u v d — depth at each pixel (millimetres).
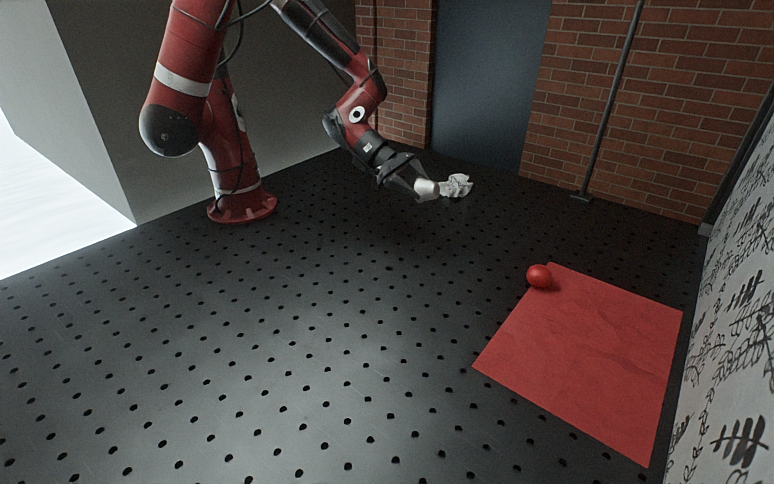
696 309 860
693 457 490
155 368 727
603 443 616
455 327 820
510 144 3100
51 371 719
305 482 565
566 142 2760
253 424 637
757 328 464
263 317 839
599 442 618
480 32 2875
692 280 956
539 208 1253
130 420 641
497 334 804
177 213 1211
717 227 1049
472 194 1330
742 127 2147
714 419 475
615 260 1022
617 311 863
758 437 351
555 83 2641
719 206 1097
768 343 415
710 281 841
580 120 2642
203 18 761
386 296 898
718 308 679
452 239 1098
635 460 595
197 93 836
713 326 661
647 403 675
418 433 629
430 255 1033
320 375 717
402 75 3370
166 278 945
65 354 752
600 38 2377
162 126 844
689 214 2479
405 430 631
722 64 2090
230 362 741
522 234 1125
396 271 975
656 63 2261
